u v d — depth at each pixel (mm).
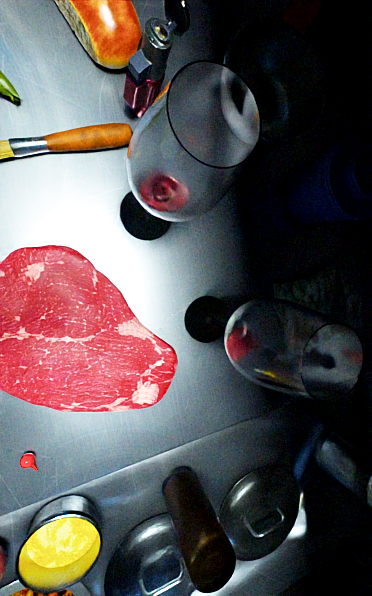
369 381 570
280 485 523
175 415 391
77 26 305
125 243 355
